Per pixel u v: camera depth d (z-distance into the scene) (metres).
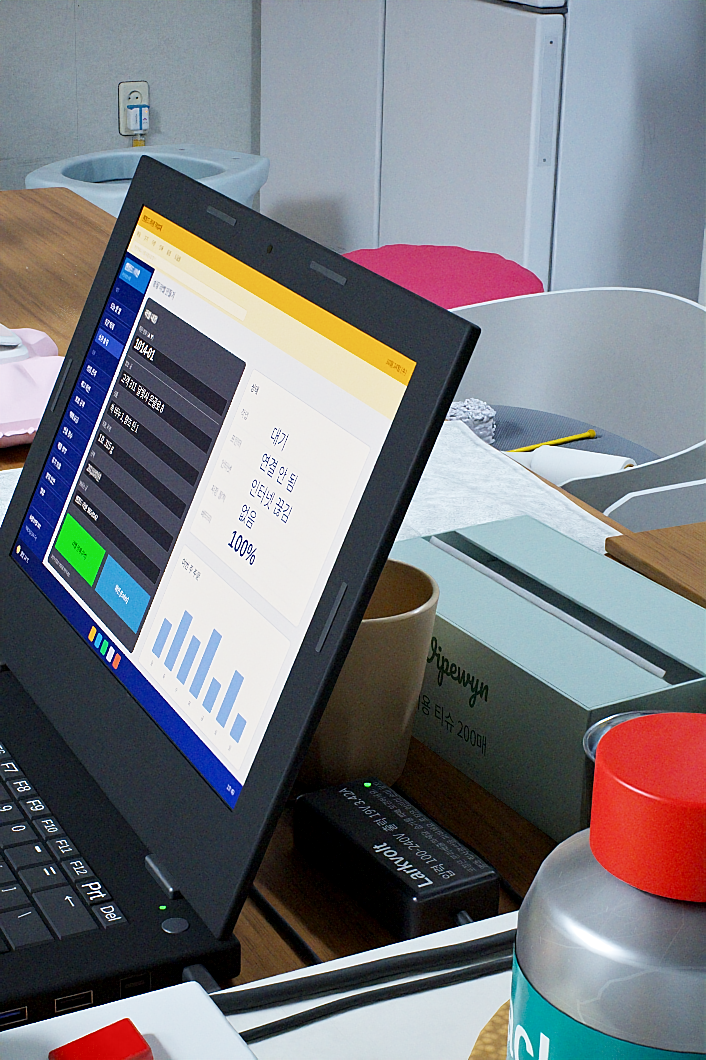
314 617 0.835
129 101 4.840
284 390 0.903
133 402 1.027
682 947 0.393
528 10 3.878
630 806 0.396
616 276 4.099
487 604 1.036
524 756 0.977
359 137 4.514
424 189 4.293
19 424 1.436
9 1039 0.596
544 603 1.033
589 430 2.274
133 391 1.030
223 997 0.674
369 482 0.825
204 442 0.953
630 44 3.932
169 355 1.006
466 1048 0.661
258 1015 0.675
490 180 4.054
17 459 1.447
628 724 0.420
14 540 1.107
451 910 0.873
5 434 1.427
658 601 1.045
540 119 3.894
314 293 0.899
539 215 3.966
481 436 2.242
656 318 2.289
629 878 0.401
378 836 0.908
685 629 1.013
